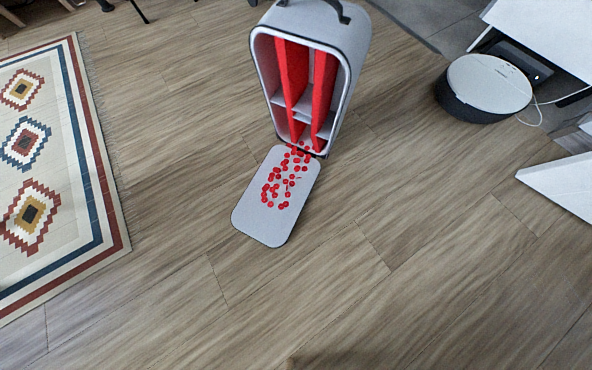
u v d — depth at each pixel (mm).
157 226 492
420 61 702
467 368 376
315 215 495
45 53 750
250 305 423
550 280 430
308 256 458
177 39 776
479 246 460
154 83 685
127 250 466
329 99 390
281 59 276
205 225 491
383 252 459
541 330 396
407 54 718
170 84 682
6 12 773
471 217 486
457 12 810
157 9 858
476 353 384
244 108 634
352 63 237
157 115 629
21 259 463
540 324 400
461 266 444
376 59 711
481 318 406
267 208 482
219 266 454
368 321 408
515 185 516
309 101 390
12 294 435
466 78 559
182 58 732
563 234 467
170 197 521
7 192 530
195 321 413
